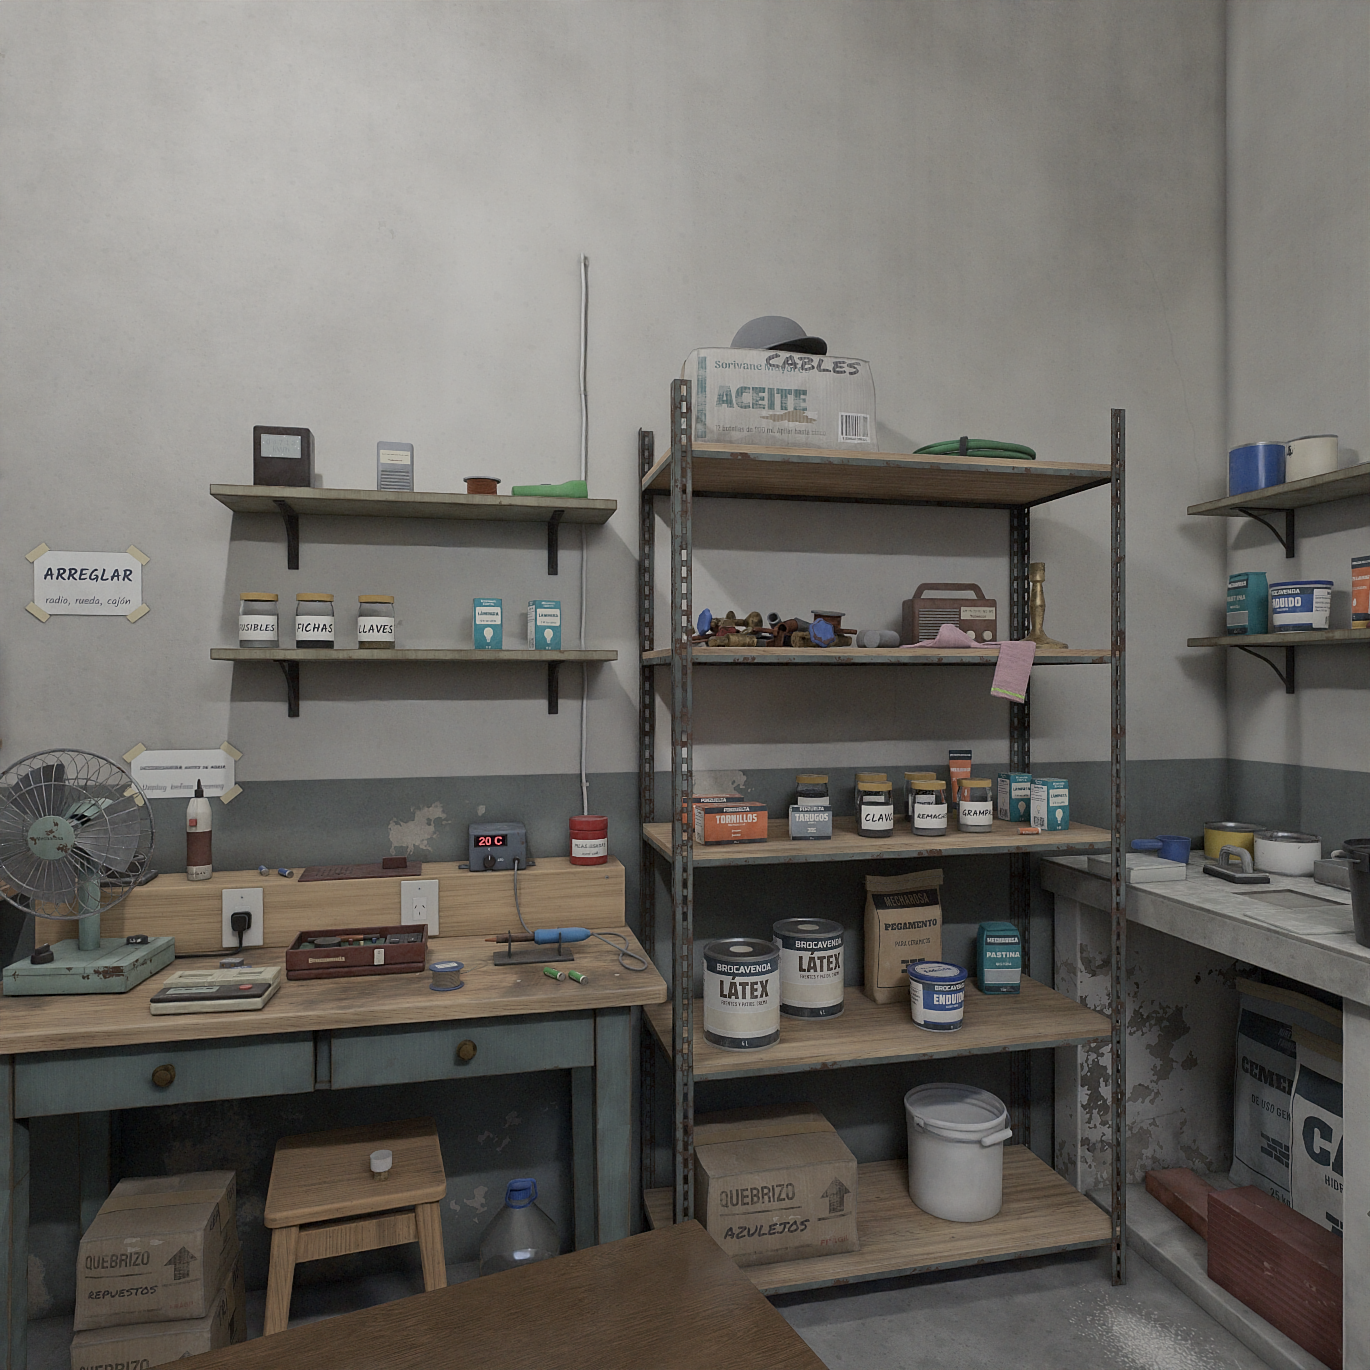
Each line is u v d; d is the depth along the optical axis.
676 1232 1.529
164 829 2.046
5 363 1.980
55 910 1.696
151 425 2.040
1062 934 2.455
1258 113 2.518
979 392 2.464
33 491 1.992
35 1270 1.995
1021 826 2.207
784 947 2.172
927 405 2.433
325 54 2.115
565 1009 1.654
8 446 1.981
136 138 2.032
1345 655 2.274
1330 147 2.309
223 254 2.070
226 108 2.071
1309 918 1.813
